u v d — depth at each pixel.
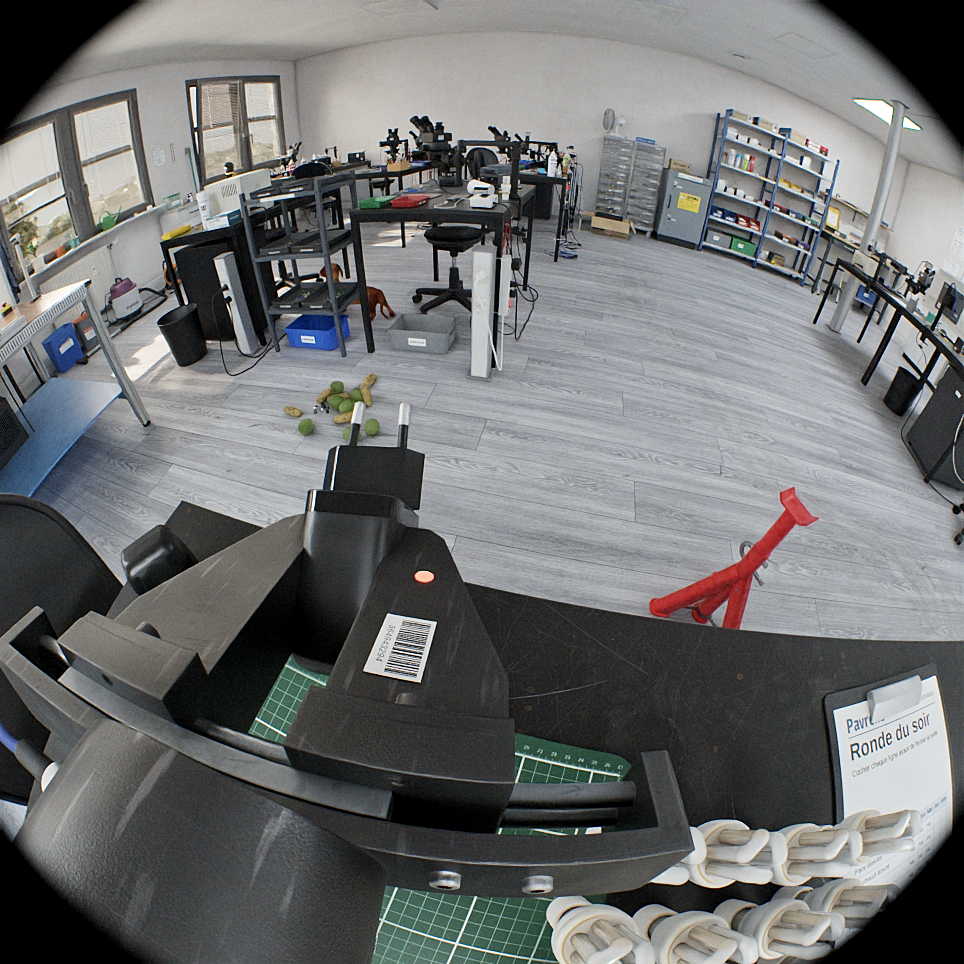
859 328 3.190
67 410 1.367
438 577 0.104
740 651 0.288
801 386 2.018
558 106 3.546
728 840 0.132
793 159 2.786
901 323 3.112
